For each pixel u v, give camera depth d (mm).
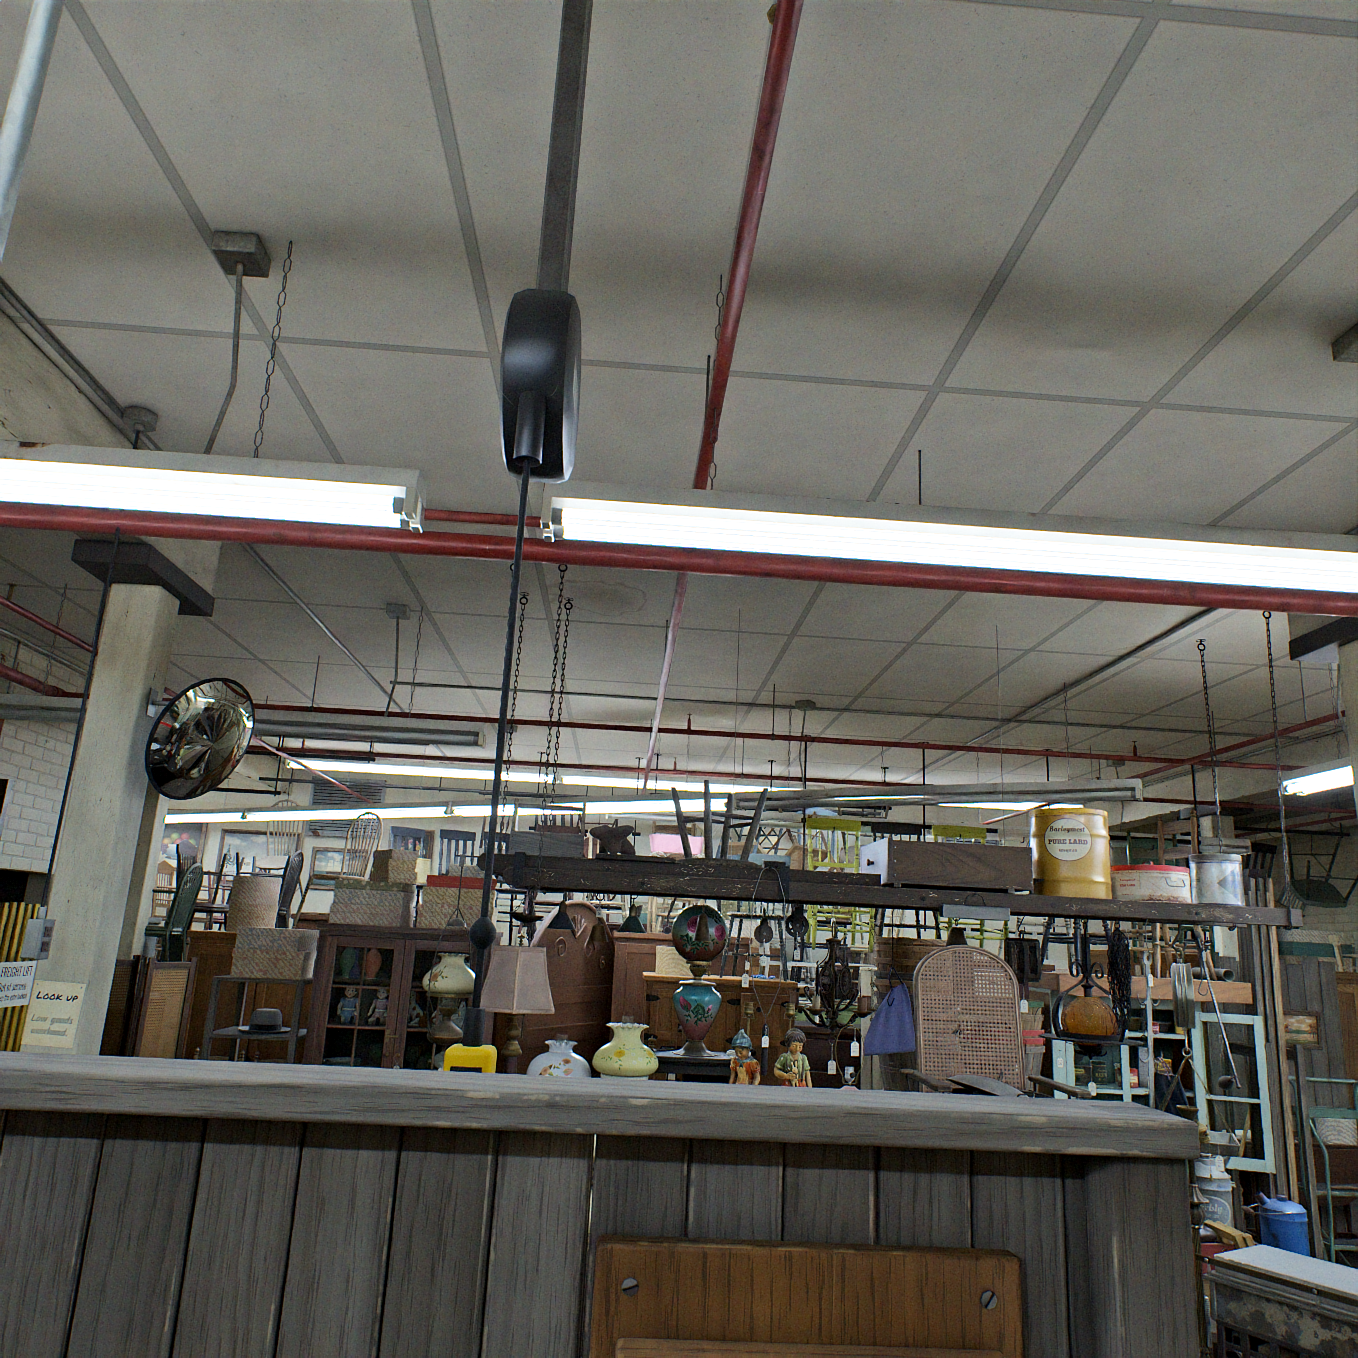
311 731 4856
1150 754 7780
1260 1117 5764
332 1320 575
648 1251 576
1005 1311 579
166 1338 568
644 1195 600
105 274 2564
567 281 1511
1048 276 2391
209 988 7475
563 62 1557
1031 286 2430
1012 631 5010
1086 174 2075
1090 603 4563
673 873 4149
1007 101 1908
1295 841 10002
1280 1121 5685
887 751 8186
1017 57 1813
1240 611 4567
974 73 1851
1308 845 9811
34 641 6138
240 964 5520
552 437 1362
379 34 1833
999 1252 594
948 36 1779
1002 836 7554
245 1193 588
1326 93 1855
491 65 1886
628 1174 602
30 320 2746
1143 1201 579
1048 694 6169
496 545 3213
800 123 1983
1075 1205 613
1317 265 2308
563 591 4760
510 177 2164
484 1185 596
